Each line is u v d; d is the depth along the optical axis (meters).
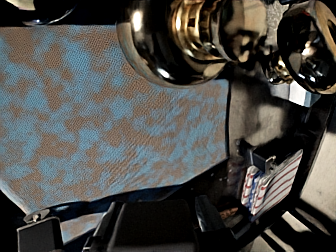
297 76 0.204
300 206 0.534
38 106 0.160
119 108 0.201
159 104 0.223
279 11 0.255
